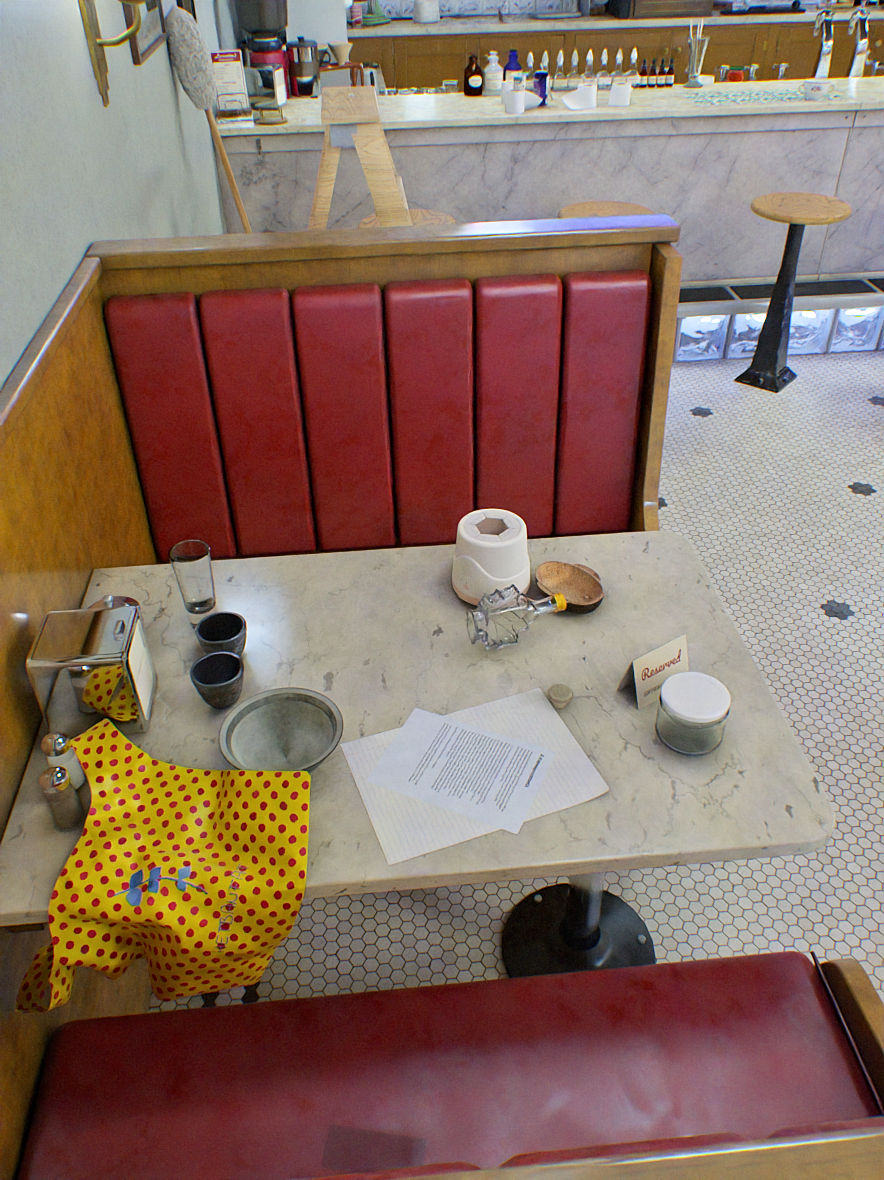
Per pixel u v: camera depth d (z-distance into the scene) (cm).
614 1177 50.3
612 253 185.5
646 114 356.8
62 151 167.5
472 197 373.1
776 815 117.0
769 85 391.6
